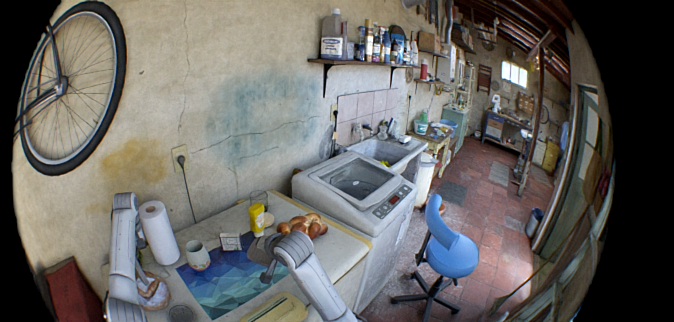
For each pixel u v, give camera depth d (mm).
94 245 774
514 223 2492
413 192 1473
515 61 4298
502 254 2029
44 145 460
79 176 676
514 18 2208
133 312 312
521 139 4868
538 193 3157
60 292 385
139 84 818
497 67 4782
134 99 823
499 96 4794
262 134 1438
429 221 1311
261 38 1205
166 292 693
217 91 1135
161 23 778
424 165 2592
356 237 1103
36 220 411
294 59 1424
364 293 1428
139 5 646
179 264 869
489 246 2184
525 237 2195
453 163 4164
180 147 1071
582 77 783
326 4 1438
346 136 2062
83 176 695
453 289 1753
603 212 246
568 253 786
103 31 563
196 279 816
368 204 1251
